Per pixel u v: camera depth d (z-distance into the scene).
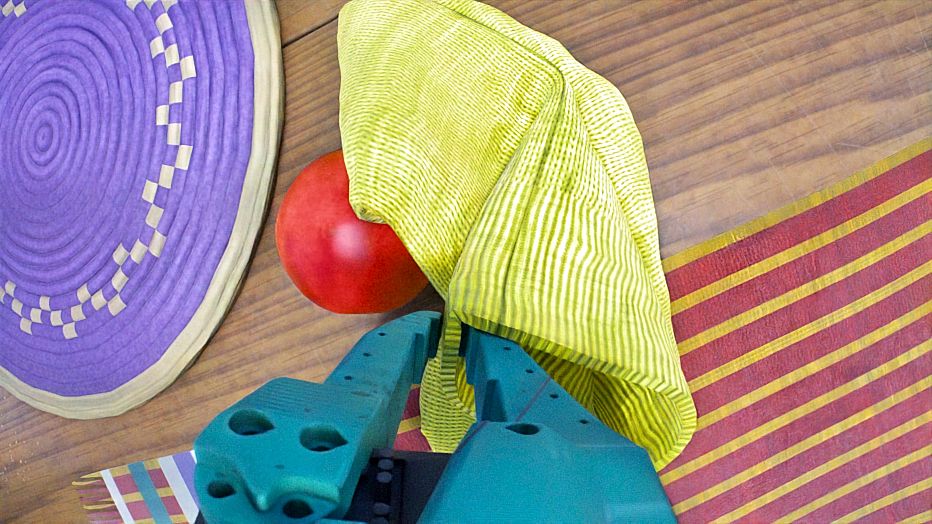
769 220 0.187
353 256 0.163
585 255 0.146
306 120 0.217
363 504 0.070
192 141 0.222
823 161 0.184
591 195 0.153
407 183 0.149
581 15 0.198
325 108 0.216
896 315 0.178
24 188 0.242
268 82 0.214
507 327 0.125
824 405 0.185
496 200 0.151
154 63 0.224
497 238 0.144
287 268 0.176
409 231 0.152
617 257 0.150
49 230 0.238
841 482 0.184
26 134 0.241
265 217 0.219
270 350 0.224
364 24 0.181
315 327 0.220
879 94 0.178
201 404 0.231
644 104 0.195
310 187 0.168
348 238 0.162
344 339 0.218
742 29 0.188
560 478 0.068
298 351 0.221
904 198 0.176
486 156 0.180
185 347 0.225
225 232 0.219
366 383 0.104
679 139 0.194
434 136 0.162
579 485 0.070
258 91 0.214
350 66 0.173
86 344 0.236
